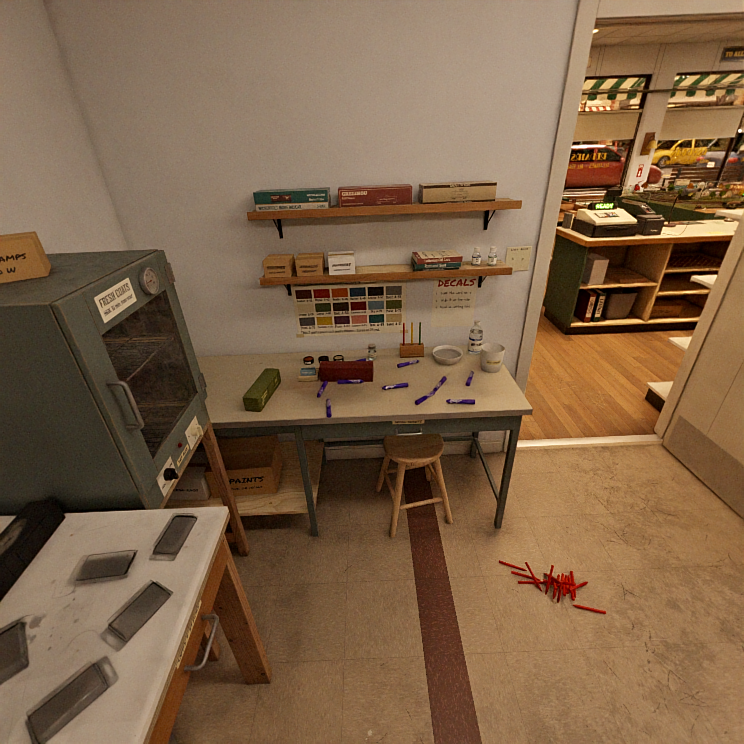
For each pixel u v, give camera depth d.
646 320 3.770
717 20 1.462
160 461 1.116
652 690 1.365
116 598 0.822
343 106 1.535
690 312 3.943
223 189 1.672
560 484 2.195
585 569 1.757
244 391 1.740
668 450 2.400
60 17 1.384
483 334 2.046
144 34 1.412
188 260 1.818
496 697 1.364
